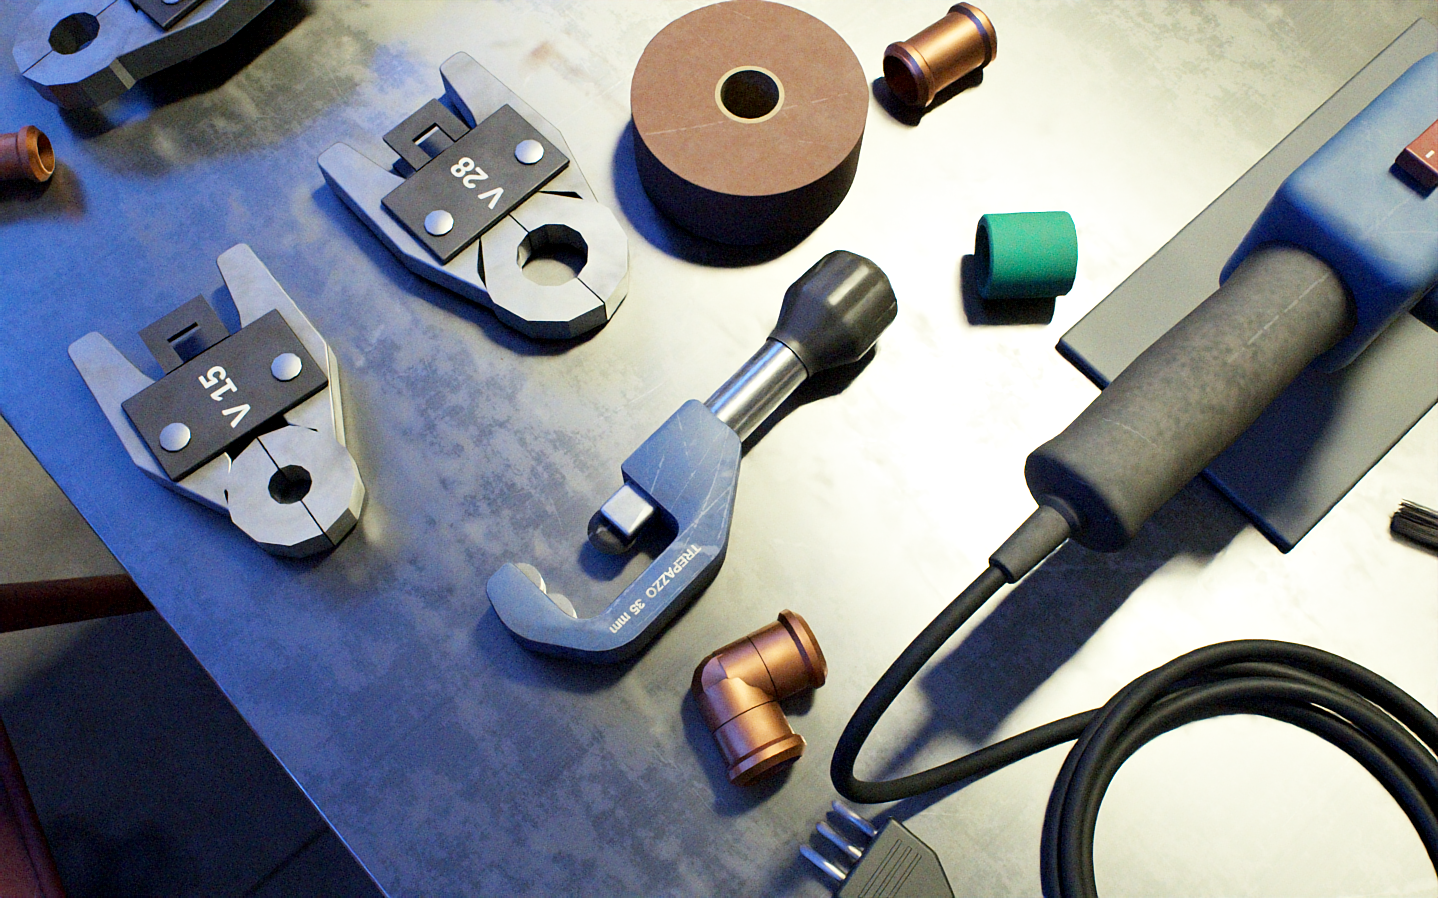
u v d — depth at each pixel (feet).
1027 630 1.705
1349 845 1.613
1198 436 1.365
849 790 1.438
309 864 4.309
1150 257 1.880
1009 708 1.669
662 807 1.623
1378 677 1.662
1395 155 1.424
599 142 1.962
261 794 4.386
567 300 1.797
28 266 1.881
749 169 1.798
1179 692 1.655
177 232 1.902
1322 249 1.422
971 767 1.606
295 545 1.677
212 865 4.305
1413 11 2.059
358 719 1.658
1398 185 1.410
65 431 1.792
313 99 1.985
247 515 1.685
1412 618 1.715
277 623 1.700
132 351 1.835
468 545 1.739
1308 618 1.714
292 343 1.758
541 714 1.662
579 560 1.733
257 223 1.909
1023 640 1.700
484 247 1.825
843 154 1.808
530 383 1.823
